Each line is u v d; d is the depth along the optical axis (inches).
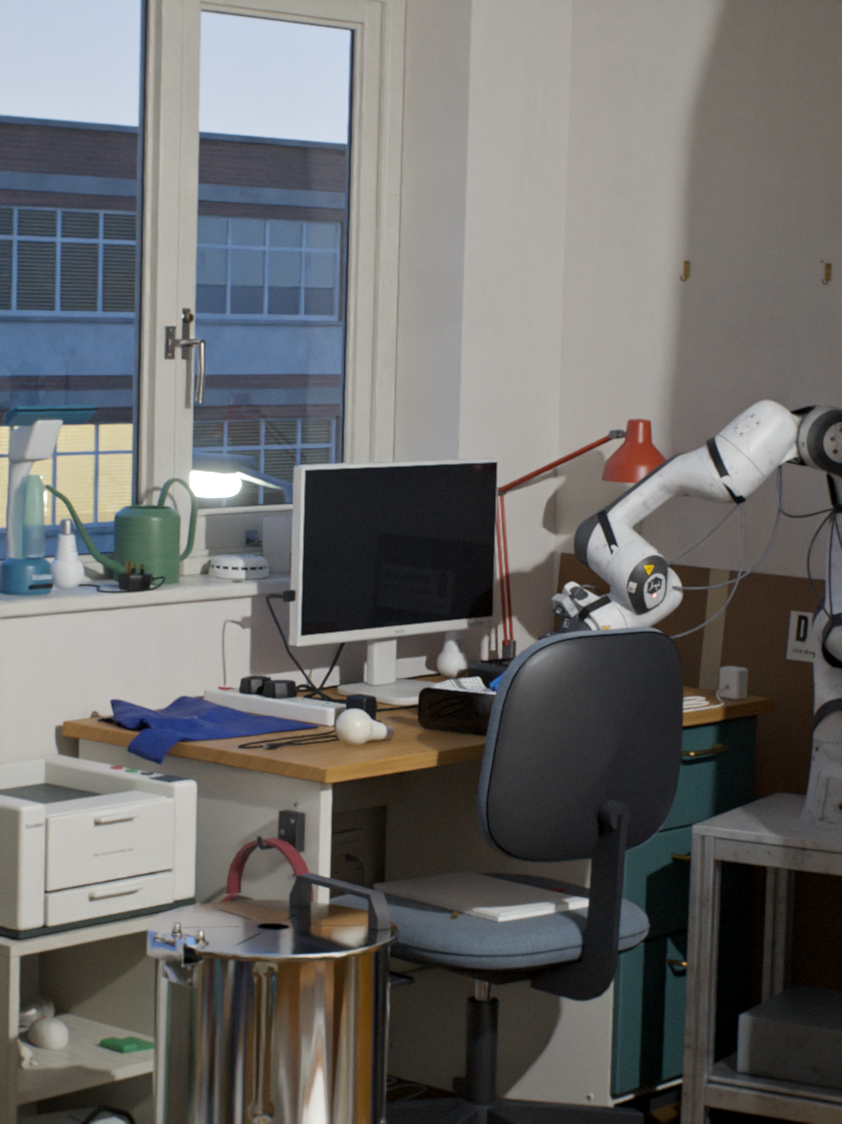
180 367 203.00
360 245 216.80
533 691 173.66
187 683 197.00
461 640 212.26
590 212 222.09
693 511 217.11
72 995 184.75
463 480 207.29
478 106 214.88
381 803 208.28
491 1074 187.34
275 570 207.31
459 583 207.93
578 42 222.00
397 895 187.18
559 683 174.13
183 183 201.74
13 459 187.59
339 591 198.36
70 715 189.14
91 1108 182.52
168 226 201.00
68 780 180.56
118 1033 180.60
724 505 215.20
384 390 219.35
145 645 193.72
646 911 199.15
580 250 222.92
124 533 196.59
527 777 174.28
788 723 210.89
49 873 166.93
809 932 208.74
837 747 191.68
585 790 176.66
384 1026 151.30
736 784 206.12
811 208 208.76
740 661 213.96
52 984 185.99
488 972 177.43
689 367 216.66
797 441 190.25
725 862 205.89
